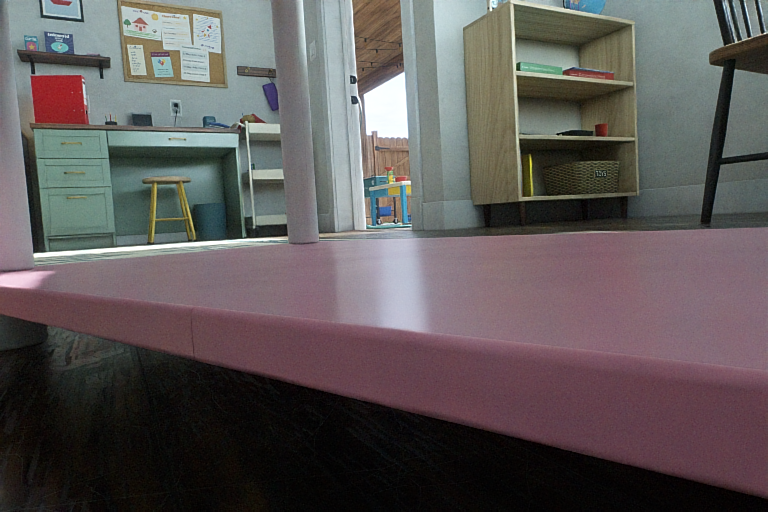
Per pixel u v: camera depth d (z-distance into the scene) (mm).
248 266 227
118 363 256
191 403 189
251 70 4160
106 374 236
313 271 182
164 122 3895
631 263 147
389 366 77
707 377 51
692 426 52
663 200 2609
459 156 2598
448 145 2566
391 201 10792
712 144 1408
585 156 2954
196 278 183
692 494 111
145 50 3814
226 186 4009
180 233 3950
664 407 53
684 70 2482
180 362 250
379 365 78
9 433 171
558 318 78
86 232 3216
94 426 172
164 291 148
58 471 140
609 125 2800
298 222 470
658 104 2609
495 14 2367
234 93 4122
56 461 147
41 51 3379
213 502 119
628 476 119
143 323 128
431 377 72
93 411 187
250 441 152
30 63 3505
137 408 187
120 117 3761
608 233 323
